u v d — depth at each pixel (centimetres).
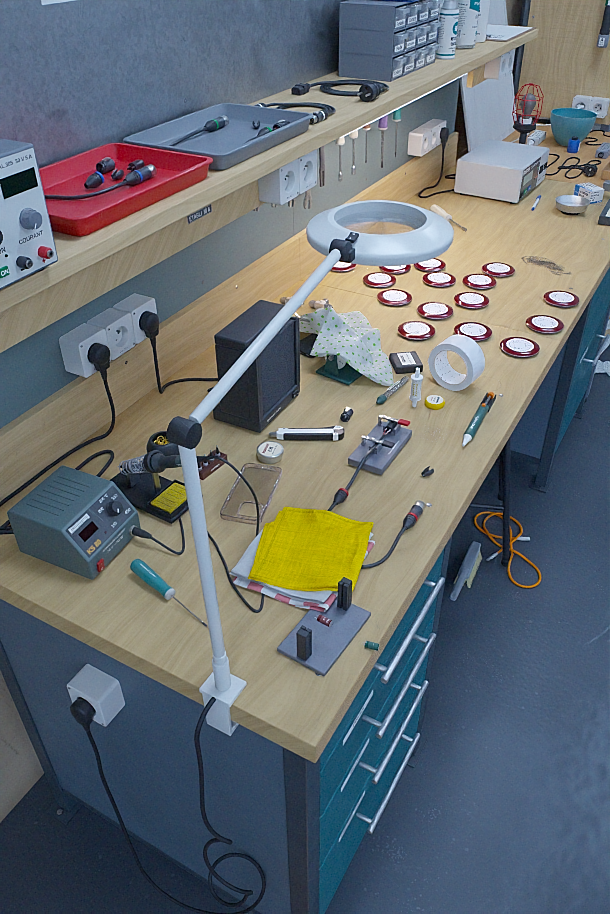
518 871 166.4
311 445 143.5
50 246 90.6
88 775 155.9
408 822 175.6
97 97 124.8
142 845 171.9
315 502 130.3
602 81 313.4
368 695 123.7
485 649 215.3
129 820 158.7
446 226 98.8
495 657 213.0
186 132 142.4
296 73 174.8
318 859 128.1
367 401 155.5
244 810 124.3
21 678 143.9
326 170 201.7
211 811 132.0
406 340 176.0
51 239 90.4
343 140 196.3
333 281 202.5
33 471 135.7
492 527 256.0
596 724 195.5
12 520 115.9
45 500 116.9
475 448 142.2
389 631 109.7
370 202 104.1
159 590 112.6
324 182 195.6
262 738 106.7
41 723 152.7
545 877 165.2
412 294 195.7
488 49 215.2
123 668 117.5
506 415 150.9
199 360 169.6
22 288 90.7
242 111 149.2
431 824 175.2
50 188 117.1
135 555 120.4
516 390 158.3
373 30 175.0
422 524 125.6
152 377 158.6
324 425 148.8
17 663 140.5
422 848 170.8
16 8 106.5
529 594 231.7
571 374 242.5
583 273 205.4
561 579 236.6
